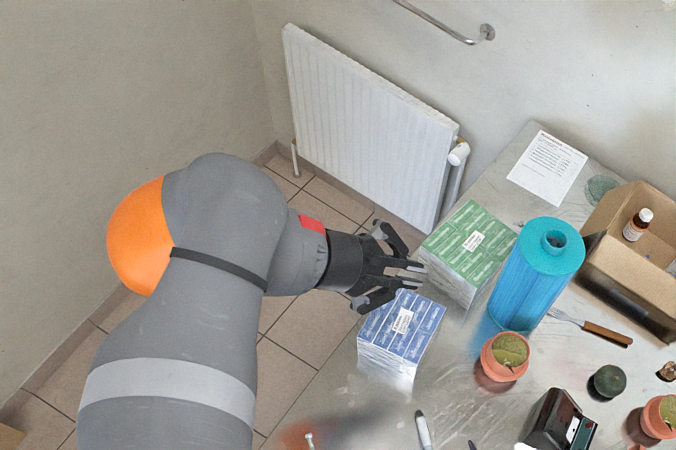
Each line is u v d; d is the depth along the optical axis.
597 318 1.242
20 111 1.028
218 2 1.342
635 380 1.224
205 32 1.369
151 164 1.490
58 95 1.089
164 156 1.520
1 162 1.054
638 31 1.069
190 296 0.398
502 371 1.048
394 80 1.489
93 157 1.281
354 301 0.681
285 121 1.884
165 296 0.390
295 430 0.957
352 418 0.998
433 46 1.329
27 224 1.206
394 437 1.013
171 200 0.433
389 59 1.428
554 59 1.215
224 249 0.419
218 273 0.413
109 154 1.324
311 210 2.044
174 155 1.557
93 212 1.387
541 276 0.942
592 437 1.125
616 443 1.160
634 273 1.204
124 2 1.097
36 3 0.925
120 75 1.209
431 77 1.422
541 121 1.394
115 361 0.366
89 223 1.396
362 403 1.013
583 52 1.167
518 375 1.082
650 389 1.230
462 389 1.087
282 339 1.861
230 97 1.629
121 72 1.206
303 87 1.576
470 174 1.699
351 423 0.995
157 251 0.436
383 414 1.020
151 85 1.315
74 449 1.531
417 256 1.144
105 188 1.379
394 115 1.528
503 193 1.267
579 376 1.181
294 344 1.870
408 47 1.365
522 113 1.398
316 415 0.978
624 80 1.184
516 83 1.322
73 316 1.536
